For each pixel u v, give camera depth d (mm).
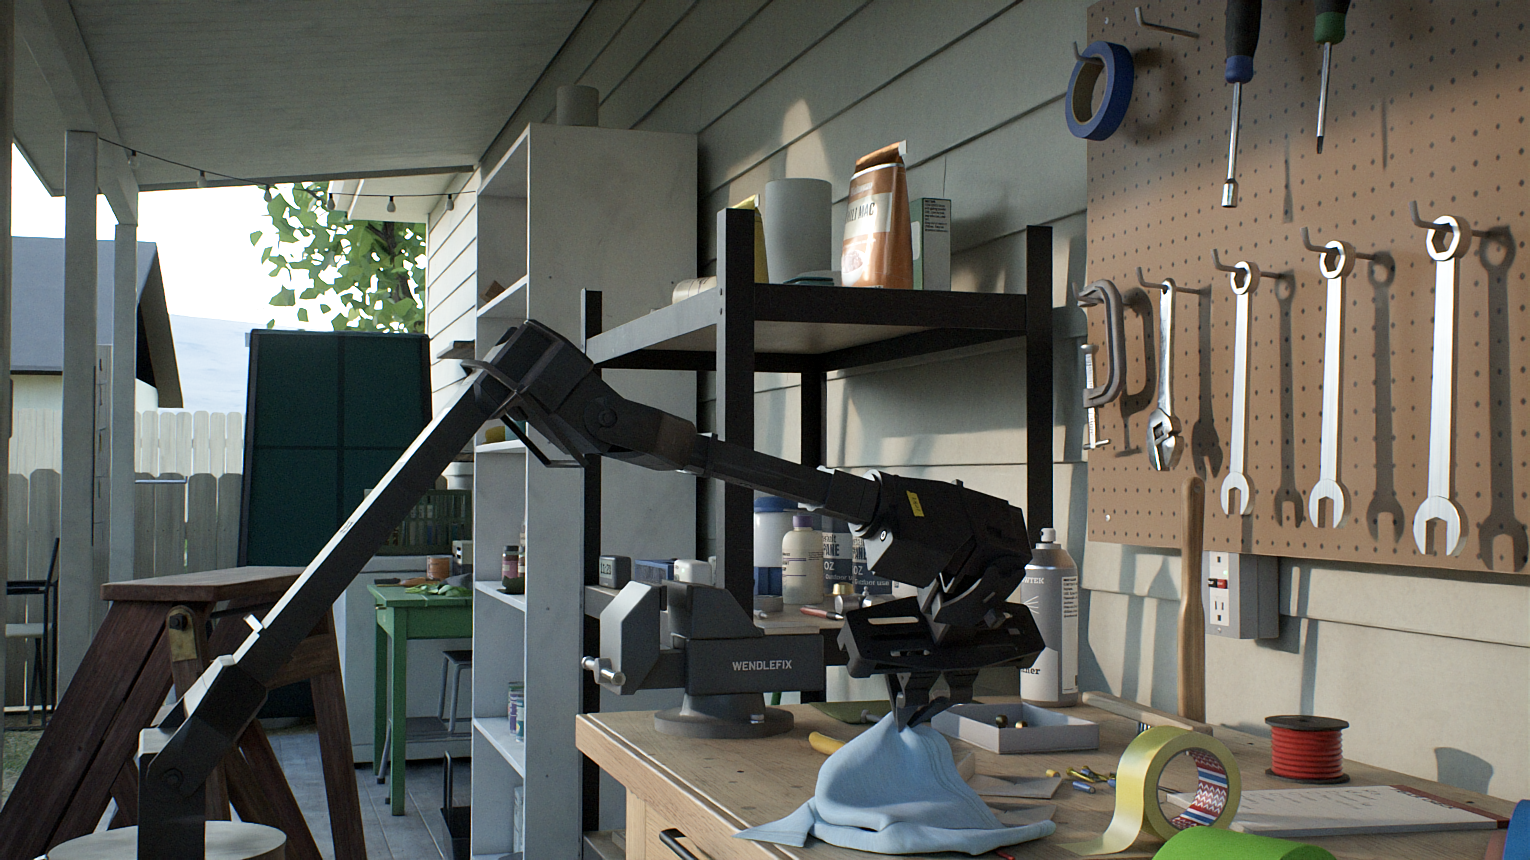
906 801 1192
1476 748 1416
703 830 1293
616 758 1599
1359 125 1484
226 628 2954
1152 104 1823
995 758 1515
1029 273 2084
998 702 1898
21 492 8009
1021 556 1059
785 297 1981
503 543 4482
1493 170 1325
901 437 2658
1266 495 1611
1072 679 1862
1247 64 1579
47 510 8043
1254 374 1632
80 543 5092
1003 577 1066
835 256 2971
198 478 8265
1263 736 1705
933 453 2528
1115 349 1812
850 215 2252
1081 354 2100
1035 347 2084
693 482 3749
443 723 5962
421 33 5116
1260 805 1272
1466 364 1351
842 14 2940
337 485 7509
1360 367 1478
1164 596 1886
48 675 8026
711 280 2369
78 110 4841
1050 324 2091
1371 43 1470
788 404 3235
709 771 1442
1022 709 1716
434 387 9357
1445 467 1304
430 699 6445
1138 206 1849
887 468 2736
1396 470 1431
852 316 2008
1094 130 1833
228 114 5935
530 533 3627
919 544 1013
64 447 5085
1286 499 1580
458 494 6540
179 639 2468
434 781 6122
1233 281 1596
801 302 1988
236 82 5473
